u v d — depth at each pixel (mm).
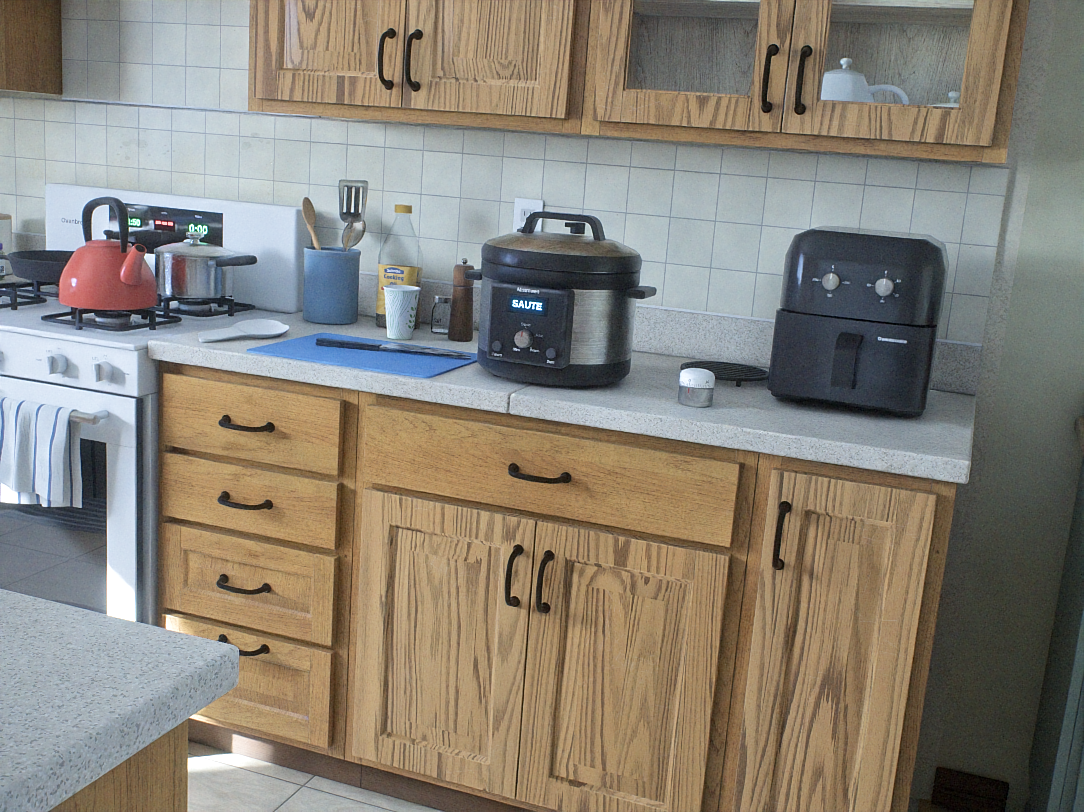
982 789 2551
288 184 2881
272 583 2358
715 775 2120
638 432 2018
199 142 2948
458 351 2446
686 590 2063
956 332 2407
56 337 2383
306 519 2301
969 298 2387
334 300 2676
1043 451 2398
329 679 2350
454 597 2219
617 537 2081
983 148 2055
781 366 2127
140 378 2348
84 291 2433
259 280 2867
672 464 2022
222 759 2566
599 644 2132
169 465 2393
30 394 2435
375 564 2265
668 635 2085
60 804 854
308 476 2300
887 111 2080
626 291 2169
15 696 878
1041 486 2412
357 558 2301
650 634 2094
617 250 2153
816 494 1945
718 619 2043
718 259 2549
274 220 2823
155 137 2990
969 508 2469
